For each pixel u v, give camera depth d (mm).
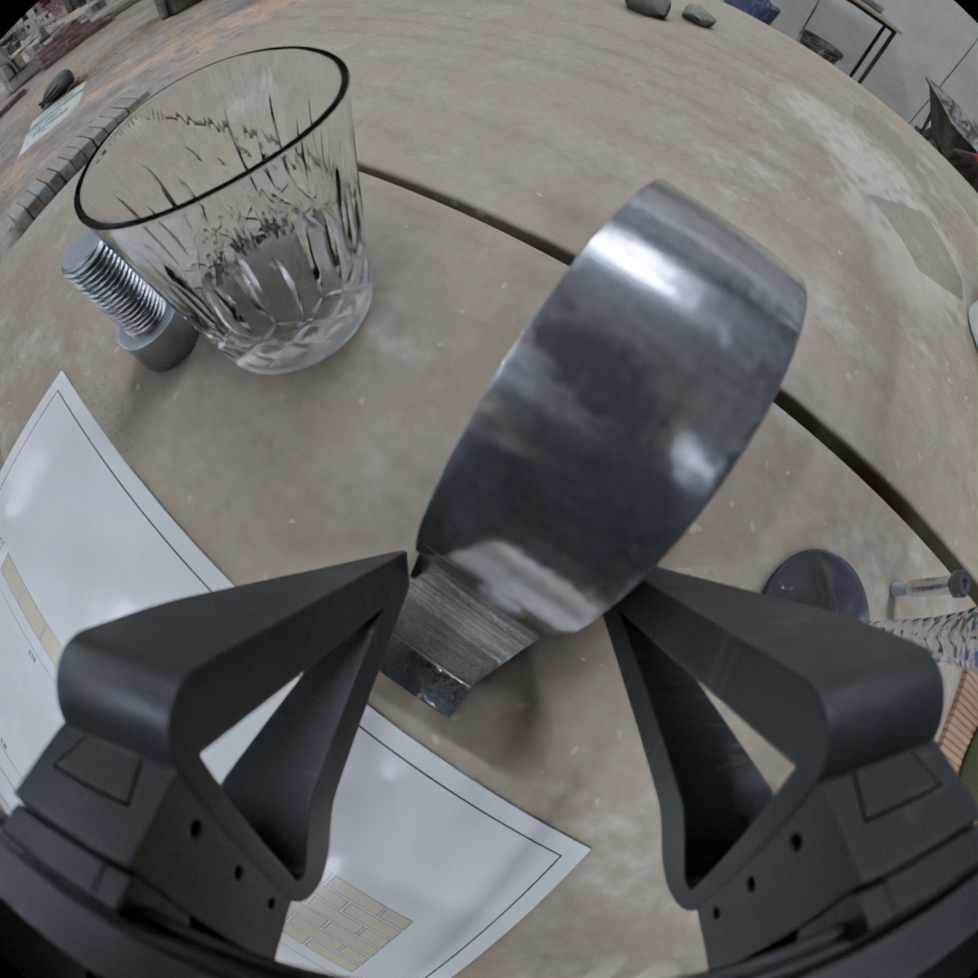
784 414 166
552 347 56
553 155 186
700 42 243
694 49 237
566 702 139
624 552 62
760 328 55
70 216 166
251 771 61
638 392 55
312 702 73
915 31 945
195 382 151
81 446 141
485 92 195
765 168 202
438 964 113
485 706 137
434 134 184
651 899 124
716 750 65
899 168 239
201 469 145
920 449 171
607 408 57
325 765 64
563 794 132
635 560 62
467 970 113
